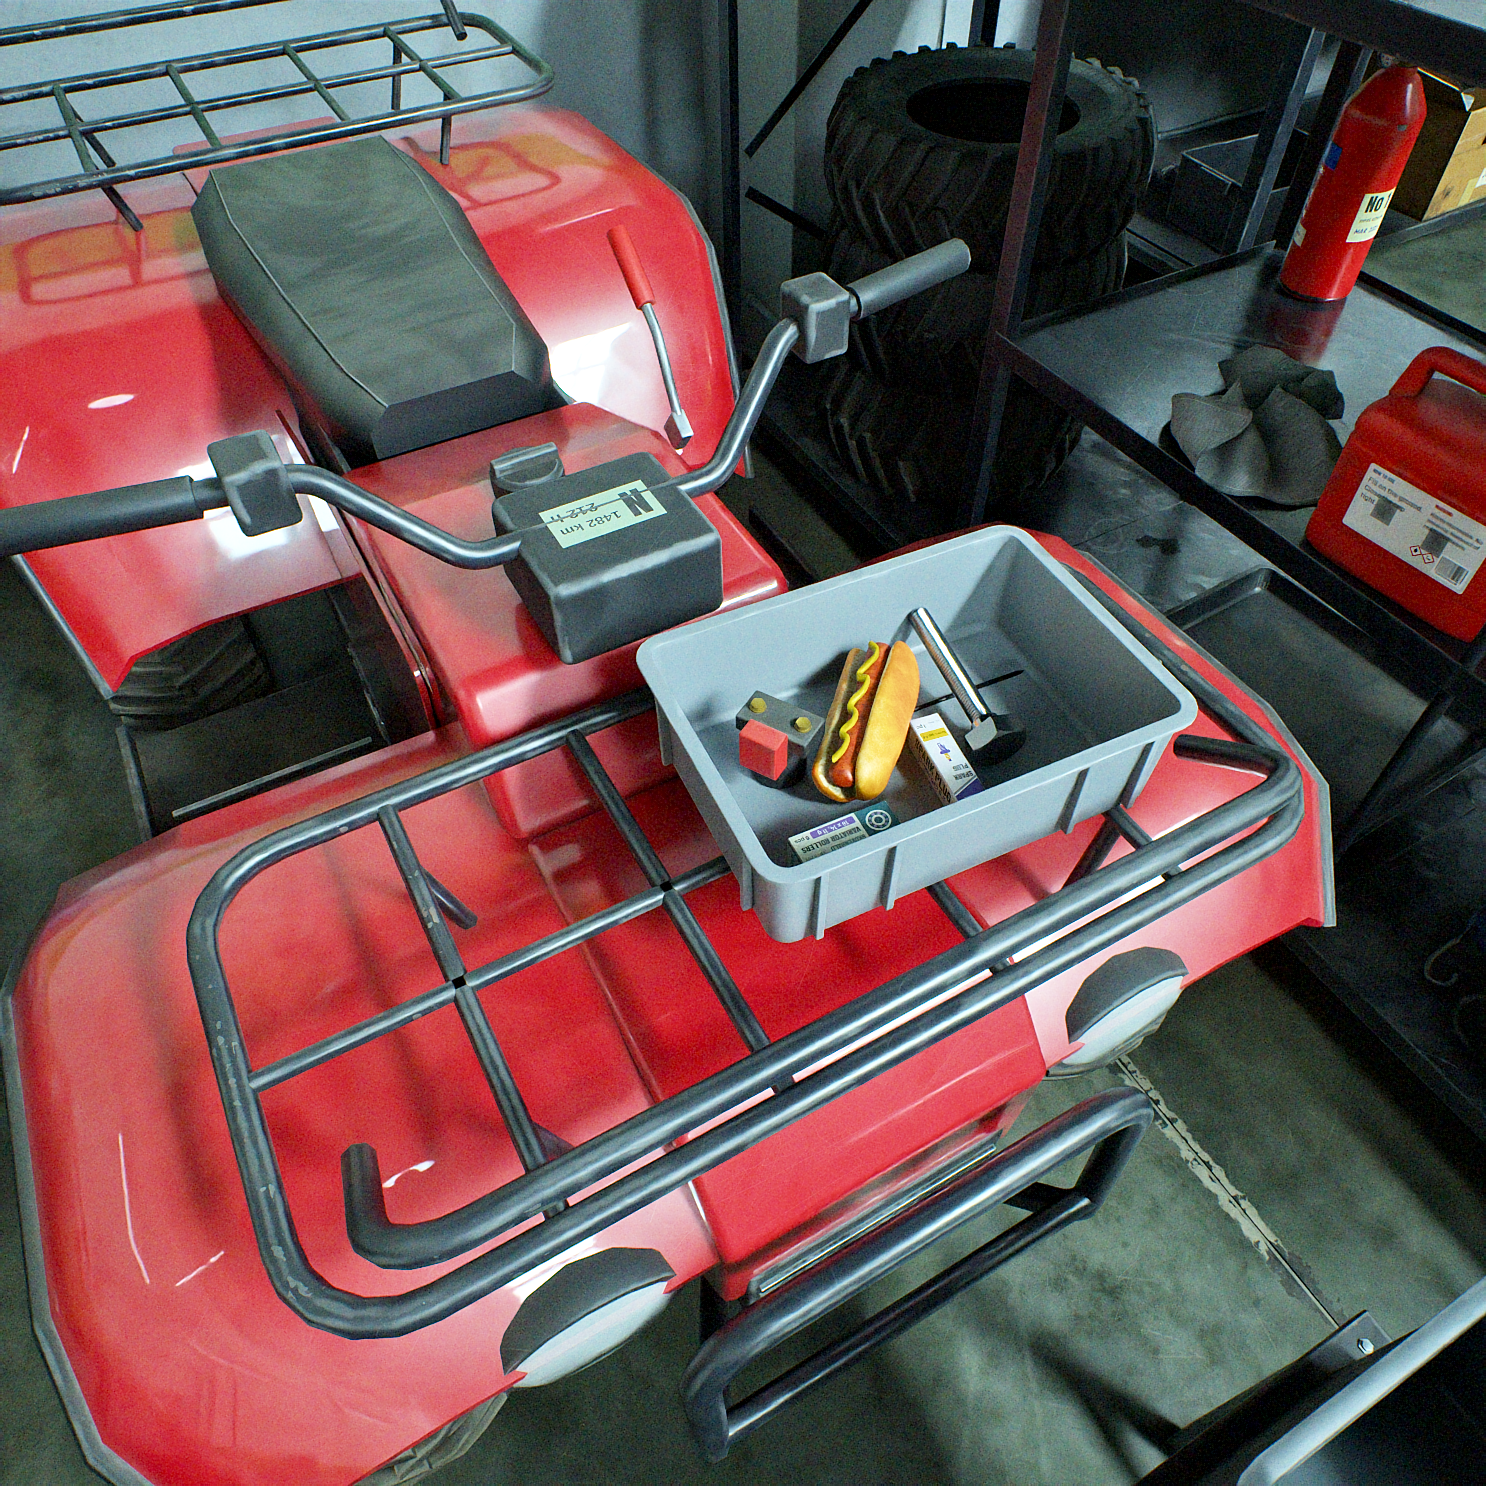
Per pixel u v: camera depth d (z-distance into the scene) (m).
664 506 0.880
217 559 1.552
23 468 1.445
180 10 1.736
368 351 1.230
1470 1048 1.471
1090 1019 0.900
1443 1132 1.548
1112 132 1.796
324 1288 0.611
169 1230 0.735
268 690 2.135
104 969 0.864
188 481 0.763
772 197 2.503
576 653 0.867
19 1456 1.312
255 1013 0.828
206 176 1.761
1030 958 0.741
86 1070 0.813
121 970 0.861
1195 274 1.795
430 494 1.065
